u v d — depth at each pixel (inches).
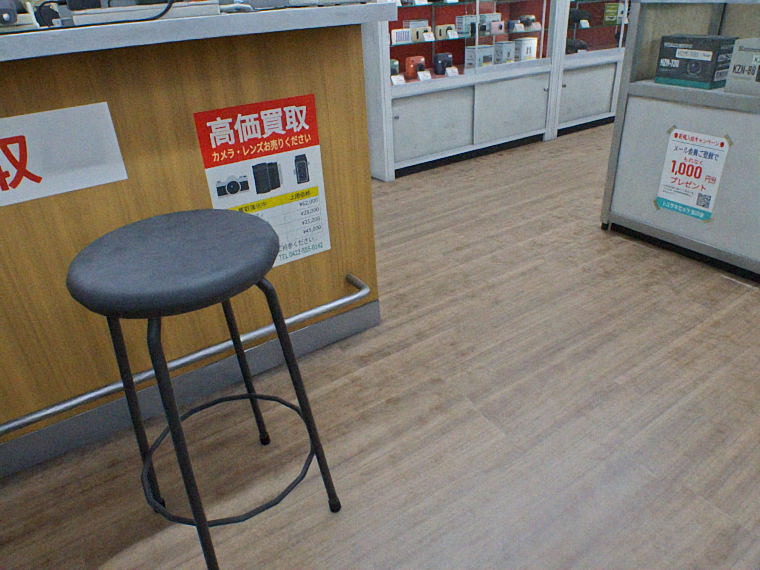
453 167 122.47
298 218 54.45
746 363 55.96
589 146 132.86
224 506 43.54
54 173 40.58
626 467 44.90
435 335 63.73
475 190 107.98
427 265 79.87
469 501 42.84
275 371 59.15
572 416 50.64
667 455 45.74
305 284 58.13
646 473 44.20
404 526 41.12
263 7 55.21
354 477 45.61
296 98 49.38
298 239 55.41
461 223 93.32
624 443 47.27
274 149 50.11
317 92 50.34
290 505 43.36
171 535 41.28
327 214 56.26
